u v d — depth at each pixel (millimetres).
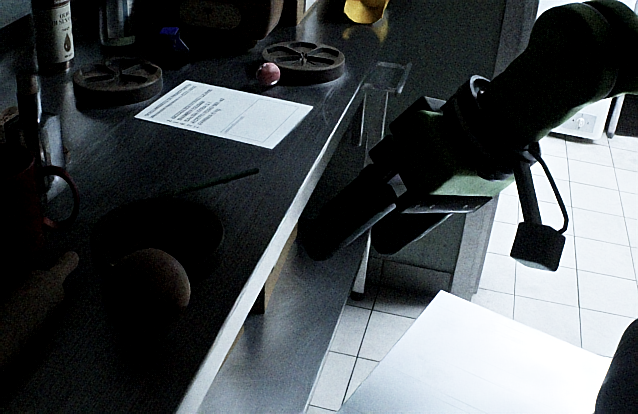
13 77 1083
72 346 600
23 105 736
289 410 1410
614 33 392
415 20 1703
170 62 1148
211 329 634
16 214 664
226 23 1199
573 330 2004
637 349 474
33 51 1182
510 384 780
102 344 606
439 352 819
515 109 431
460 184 456
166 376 581
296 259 1841
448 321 866
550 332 1991
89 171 852
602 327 2021
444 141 443
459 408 746
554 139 3071
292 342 1579
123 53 1191
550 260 418
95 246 685
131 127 957
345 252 1881
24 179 658
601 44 387
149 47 1221
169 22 1231
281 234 790
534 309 2076
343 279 1784
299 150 931
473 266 2006
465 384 777
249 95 1065
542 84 418
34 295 594
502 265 2254
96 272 689
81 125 954
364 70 1187
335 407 1712
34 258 700
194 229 724
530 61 423
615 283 2207
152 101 1032
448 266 2033
